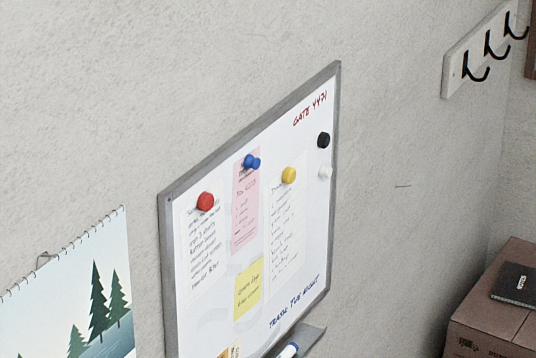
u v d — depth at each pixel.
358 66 1.694
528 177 2.604
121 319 1.261
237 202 1.434
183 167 1.304
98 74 1.104
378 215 1.954
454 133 2.235
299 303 1.715
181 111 1.266
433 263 2.350
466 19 2.114
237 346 1.552
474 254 2.651
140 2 1.135
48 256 1.090
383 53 1.772
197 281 1.394
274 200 1.531
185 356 1.420
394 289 2.154
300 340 1.696
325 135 1.606
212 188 1.364
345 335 1.971
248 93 1.399
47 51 1.022
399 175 1.998
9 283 1.063
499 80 2.442
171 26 1.199
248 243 1.496
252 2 1.345
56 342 1.155
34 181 1.057
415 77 1.937
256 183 1.468
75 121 1.091
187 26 1.228
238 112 1.389
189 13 1.225
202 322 1.438
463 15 2.091
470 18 2.135
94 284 1.192
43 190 1.074
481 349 2.352
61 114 1.068
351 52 1.655
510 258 2.572
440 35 2.000
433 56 1.995
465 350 2.378
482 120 2.399
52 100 1.049
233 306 1.507
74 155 1.105
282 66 1.464
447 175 2.268
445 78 2.061
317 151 1.619
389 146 1.910
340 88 1.624
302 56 1.509
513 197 2.651
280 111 1.467
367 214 1.903
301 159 1.576
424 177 2.133
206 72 1.293
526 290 2.443
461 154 2.320
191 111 1.286
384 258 2.048
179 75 1.242
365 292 2.004
